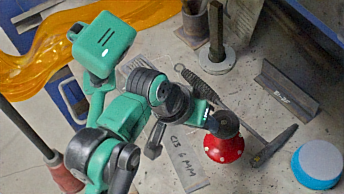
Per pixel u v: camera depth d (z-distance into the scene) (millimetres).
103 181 369
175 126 770
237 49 874
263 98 791
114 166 341
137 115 401
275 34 887
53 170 847
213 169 715
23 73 2115
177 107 461
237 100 796
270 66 772
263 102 786
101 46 563
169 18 955
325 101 771
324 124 742
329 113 755
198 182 698
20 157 1814
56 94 1303
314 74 811
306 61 833
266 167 706
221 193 688
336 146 714
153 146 482
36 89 2040
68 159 372
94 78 691
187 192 690
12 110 664
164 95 425
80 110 1408
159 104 427
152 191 704
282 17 853
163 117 485
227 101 797
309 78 807
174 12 965
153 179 717
